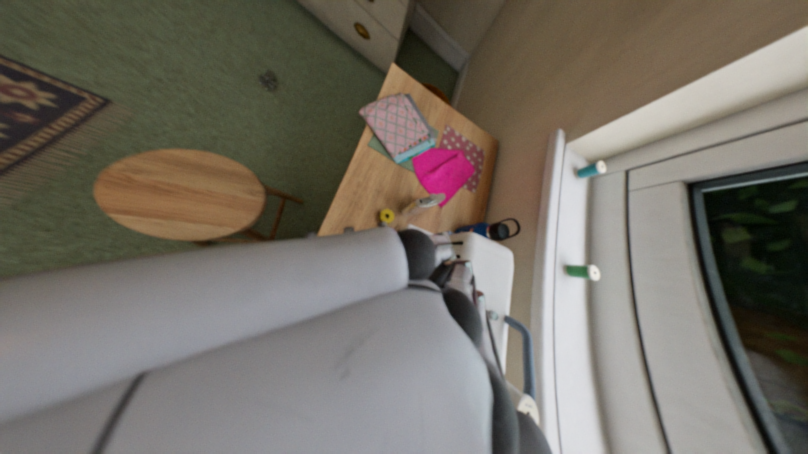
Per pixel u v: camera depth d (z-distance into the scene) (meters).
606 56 0.540
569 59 0.648
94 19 0.954
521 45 0.968
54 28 0.915
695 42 0.408
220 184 0.629
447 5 1.499
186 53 1.032
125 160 0.572
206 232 0.598
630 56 0.489
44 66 0.886
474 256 0.269
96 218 0.846
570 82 0.603
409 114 0.586
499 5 1.440
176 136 0.958
